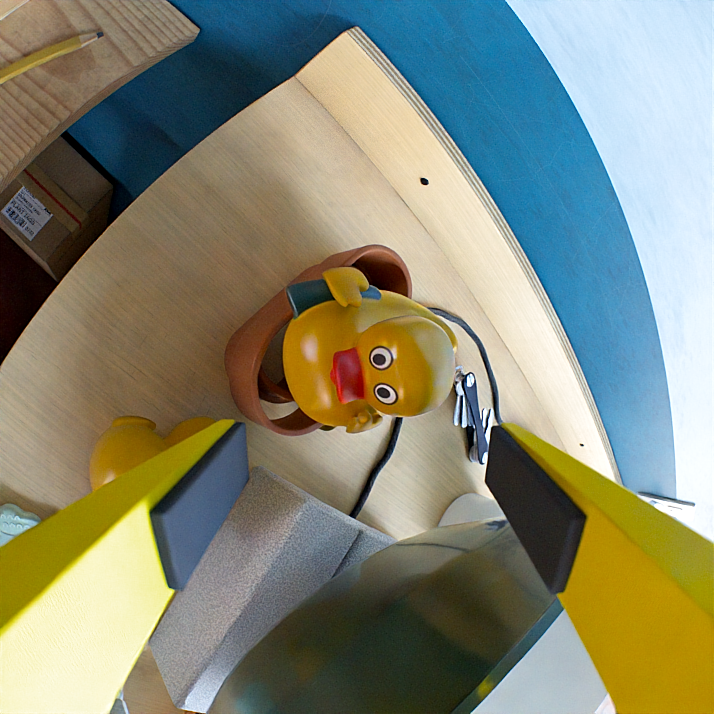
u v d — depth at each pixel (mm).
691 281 231
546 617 73
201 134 423
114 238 211
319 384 177
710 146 144
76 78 213
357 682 80
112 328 217
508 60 188
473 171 281
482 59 197
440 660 76
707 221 185
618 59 143
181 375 244
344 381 153
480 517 360
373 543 245
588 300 326
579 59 159
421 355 147
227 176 247
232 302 260
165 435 240
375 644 90
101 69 223
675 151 166
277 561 207
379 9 195
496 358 422
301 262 286
